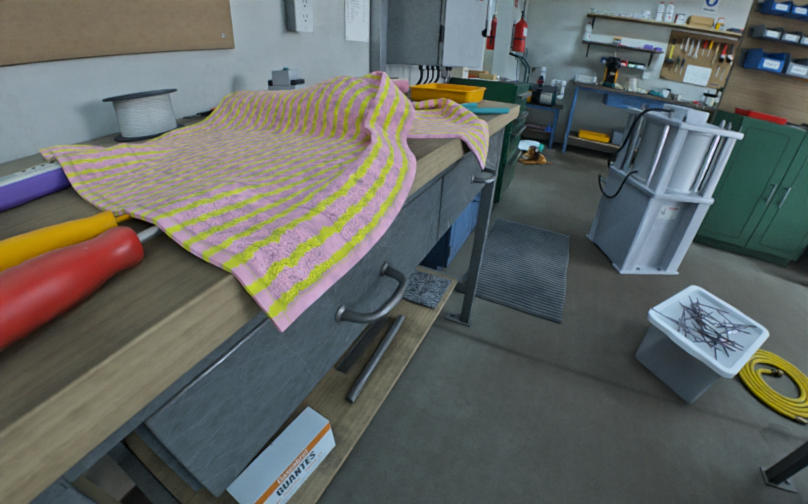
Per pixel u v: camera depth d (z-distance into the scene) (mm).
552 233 2050
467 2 1233
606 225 1839
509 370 1137
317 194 241
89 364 107
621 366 1139
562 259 1786
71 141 460
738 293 1537
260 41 754
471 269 1204
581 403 1009
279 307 180
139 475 580
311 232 208
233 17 664
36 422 87
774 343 1199
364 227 248
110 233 150
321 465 641
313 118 425
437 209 557
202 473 208
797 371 1036
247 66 747
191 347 149
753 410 924
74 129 459
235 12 664
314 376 329
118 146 318
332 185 250
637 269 1705
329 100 406
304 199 237
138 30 488
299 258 196
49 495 112
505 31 3226
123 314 133
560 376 1110
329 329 334
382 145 311
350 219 238
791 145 1484
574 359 1177
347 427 724
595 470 810
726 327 995
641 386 1054
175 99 613
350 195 249
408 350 940
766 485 703
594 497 746
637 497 733
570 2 3619
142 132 460
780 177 1583
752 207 1736
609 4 3431
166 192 248
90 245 138
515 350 1220
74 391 99
